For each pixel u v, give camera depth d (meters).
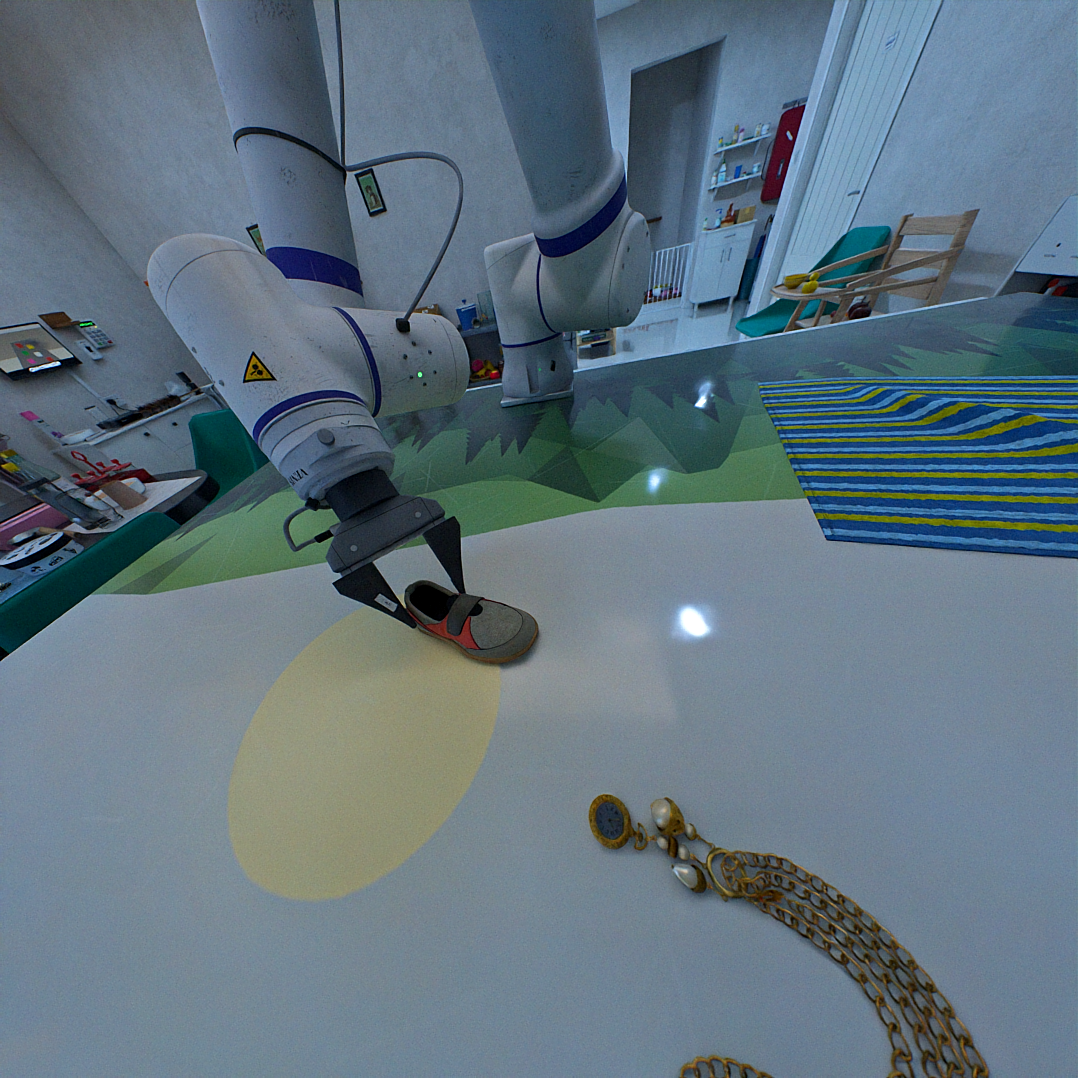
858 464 0.389
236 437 1.635
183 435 2.445
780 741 0.213
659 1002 0.151
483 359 2.638
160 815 0.255
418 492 0.560
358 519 0.271
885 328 0.681
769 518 0.357
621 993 0.155
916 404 0.427
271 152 0.293
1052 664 0.214
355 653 0.334
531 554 0.390
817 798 0.190
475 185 1.913
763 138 3.579
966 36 1.330
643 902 0.174
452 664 0.302
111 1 1.604
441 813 0.221
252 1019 0.171
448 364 0.348
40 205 2.065
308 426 0.236
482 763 0.238
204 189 2.081
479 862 0.199
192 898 0.213
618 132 3.728
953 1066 0.126
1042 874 0.156
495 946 0.173
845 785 0.192
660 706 0.242
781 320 2.133
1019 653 0.222
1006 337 0.550
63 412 2.129
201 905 0.210
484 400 0.860
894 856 0.169
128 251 2.392
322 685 0.313
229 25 0.258
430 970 0.172
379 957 0.178
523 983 0.163
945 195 1.425
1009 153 1.209
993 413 0.370
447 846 0.207
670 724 0.232
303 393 0.235
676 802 0.201
